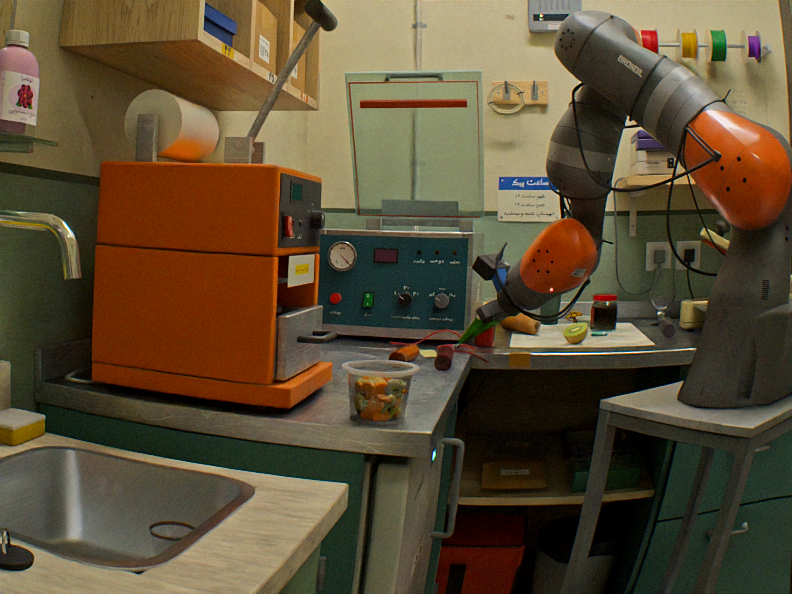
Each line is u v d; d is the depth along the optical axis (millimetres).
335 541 915
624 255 2090
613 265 2097
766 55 1975
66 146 1204
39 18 1133
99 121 1300
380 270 1729
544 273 1370
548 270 1362
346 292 1748
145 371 1058
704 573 751
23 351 1076
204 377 1029
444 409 1037
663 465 1378
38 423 945
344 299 1747
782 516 1194
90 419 1056
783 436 1245
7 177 1059
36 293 1116
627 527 1602
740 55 2031
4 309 1040
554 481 1598
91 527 876
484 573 1564
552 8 2228
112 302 1089
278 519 716
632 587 1388
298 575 743
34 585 496
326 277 1768
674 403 1031
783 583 1161
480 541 1612
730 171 986
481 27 2332
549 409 2067
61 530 873
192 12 1110
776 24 1989
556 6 2225
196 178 1072
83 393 1063
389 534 921
